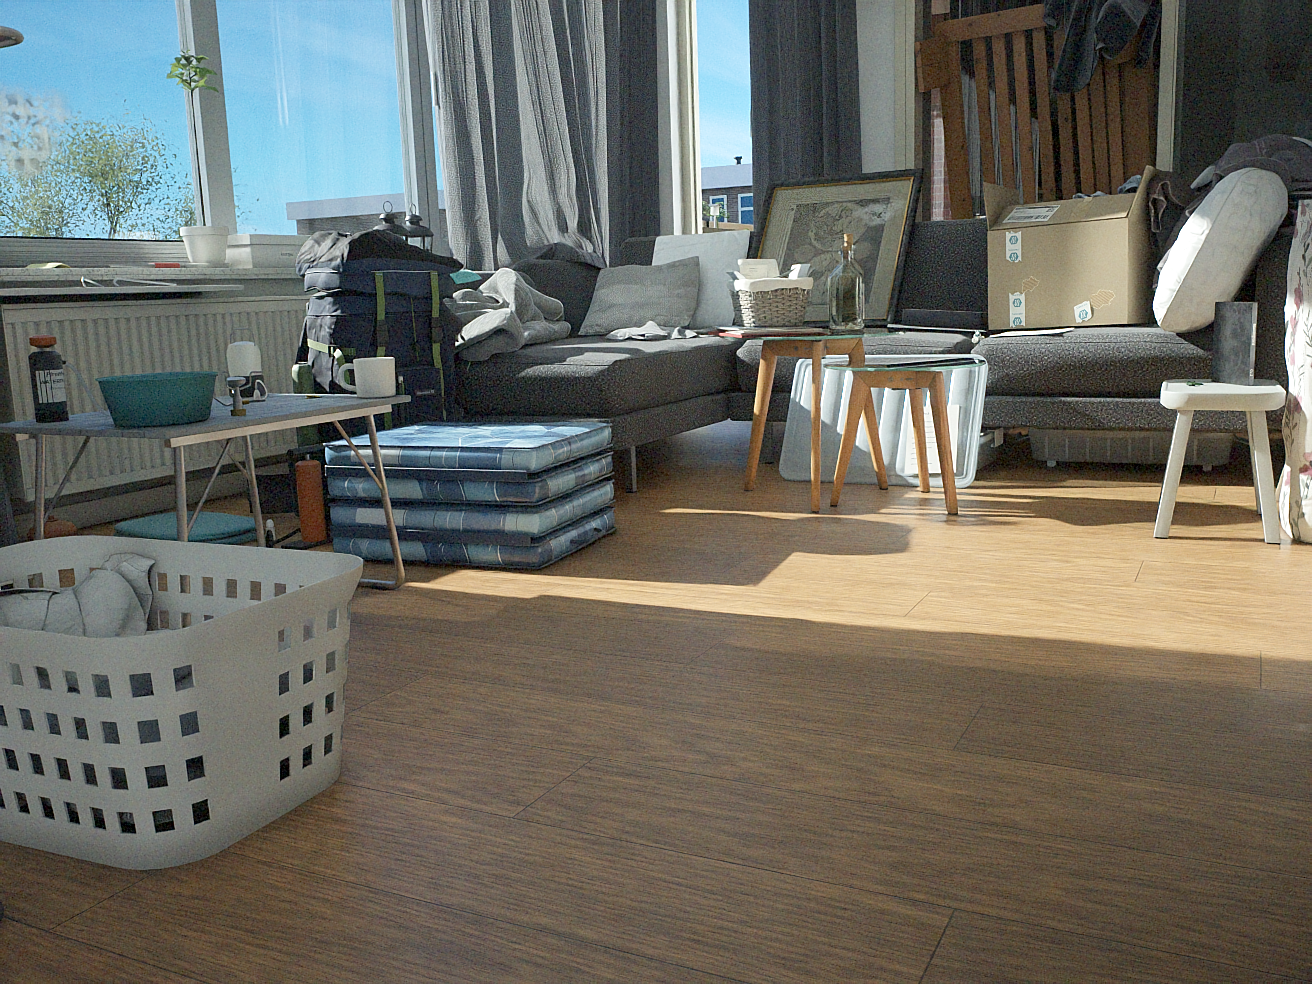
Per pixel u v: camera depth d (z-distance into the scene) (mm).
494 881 1207
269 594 1562
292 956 1081
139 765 1221
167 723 1217
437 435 2736
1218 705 1625
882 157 5416
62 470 3021
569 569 2551
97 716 1210
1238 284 3224
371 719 1683
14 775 1294
